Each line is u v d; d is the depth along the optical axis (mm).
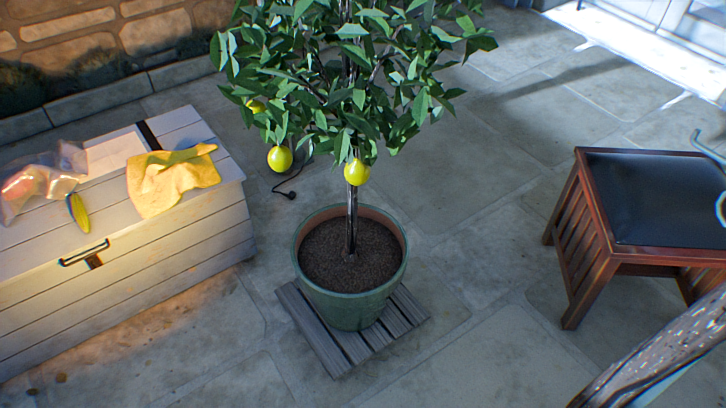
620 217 1607
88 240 1590
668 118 2843
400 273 1603
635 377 1052
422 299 2044
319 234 1773
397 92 1231
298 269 1609
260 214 2357
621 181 1678
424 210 2372
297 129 1040
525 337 1930
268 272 2135
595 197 1706
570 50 3341
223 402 1763
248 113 1062
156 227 1725
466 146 2681
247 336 1933
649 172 1688
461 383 1808
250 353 1890
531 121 2826
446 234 2278
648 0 3408
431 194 2443
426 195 2438
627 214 1599
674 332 918
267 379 1819
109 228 1623
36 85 2634
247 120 1052
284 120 1000
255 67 1018
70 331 1794
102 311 1829
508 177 2522
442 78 3114
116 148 1887
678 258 1541
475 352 1888
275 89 964
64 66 2751
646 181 1659
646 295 2056
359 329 1841
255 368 1847
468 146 2681
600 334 1938
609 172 1725
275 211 2369
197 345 1908
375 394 1782
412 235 2270
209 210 1821
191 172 1736
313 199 2421
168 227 1757
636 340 1920
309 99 979
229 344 1911
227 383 1809
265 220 2331
